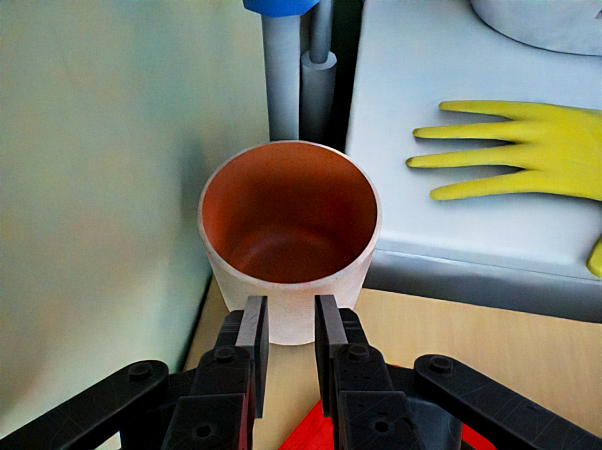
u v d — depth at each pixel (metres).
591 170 0.265
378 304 0.224
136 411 0.079
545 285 0.269
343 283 0.153
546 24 0.351
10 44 0.080
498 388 0.081
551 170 0.262
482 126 0.288
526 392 0.198
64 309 0.108
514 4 0.355
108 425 0.073
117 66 0.117
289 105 0.183
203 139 0.198
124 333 0.144
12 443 0.067
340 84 0.874
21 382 0.096
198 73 0.180
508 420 0.071
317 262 0.238
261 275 0.233
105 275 0.126
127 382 0.084
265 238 0.245
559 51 0.370
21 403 0.097
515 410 0.074
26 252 0.091
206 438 0.061
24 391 0.097
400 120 0.314
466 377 0.085
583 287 0.263
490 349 0.210
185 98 0.169
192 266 0.209
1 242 0.084
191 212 0.196
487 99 0.331
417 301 0.225
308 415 0.184
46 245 0.098
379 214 0.162
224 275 0.154
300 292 0.145
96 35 0.105
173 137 0.163
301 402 0.194
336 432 0.095
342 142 0.967
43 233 0.096
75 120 0.102
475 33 0.390
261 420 0.189
